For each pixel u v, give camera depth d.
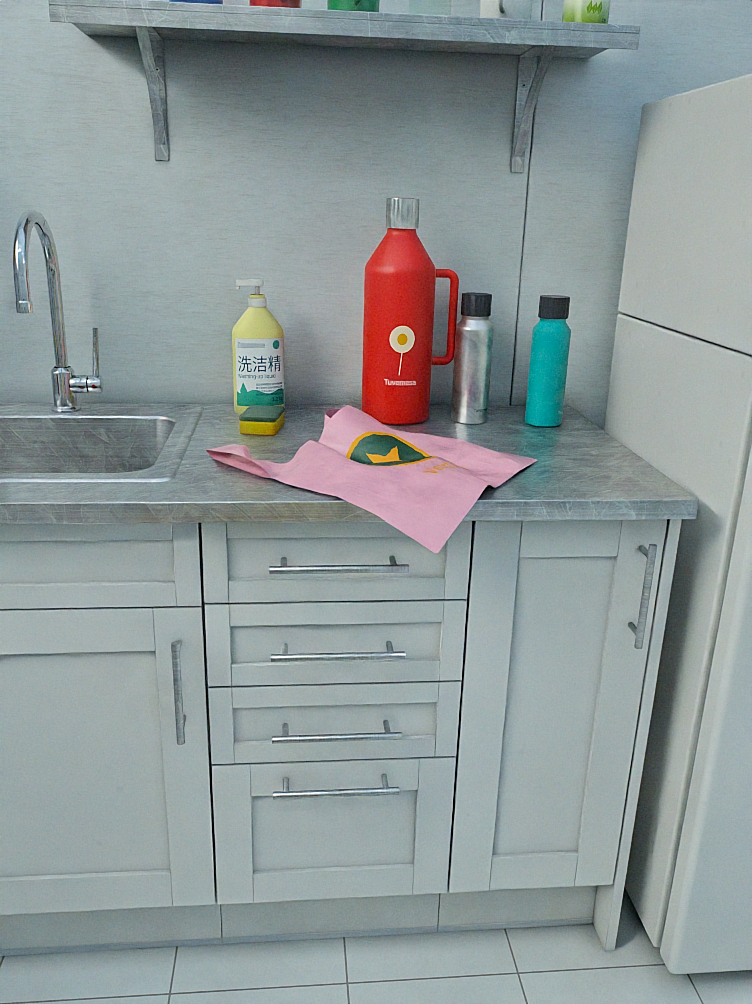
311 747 1.342
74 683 1.275
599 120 1.600
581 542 1.266
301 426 1.554
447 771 1.381
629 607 1.310
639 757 1.407
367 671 1.306
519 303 1.701
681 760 1.397
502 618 1.296
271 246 1.621
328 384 1.719
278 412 1.514
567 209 1.648
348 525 1.223
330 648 1.295
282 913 1.530
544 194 1.635
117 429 1.585
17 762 1.311
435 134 1.581
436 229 1.638
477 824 1.423
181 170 1.562
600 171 1.630
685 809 1.387
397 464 1.260
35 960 1.494
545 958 1.527
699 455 1.329
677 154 1.398
